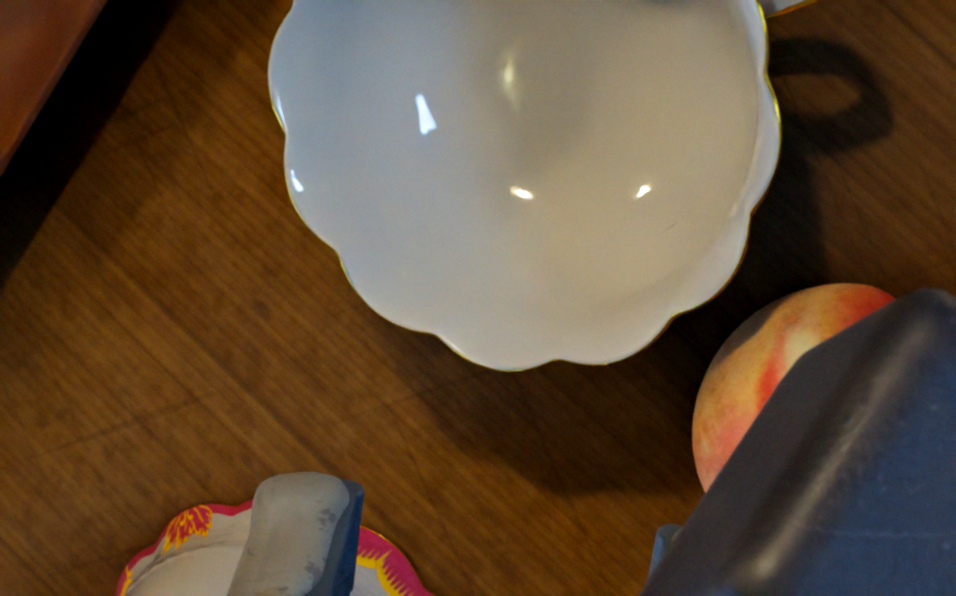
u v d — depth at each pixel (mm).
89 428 576
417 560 549
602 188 495
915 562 132
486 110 502
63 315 571
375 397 543
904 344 135
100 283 564
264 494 287
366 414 545
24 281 573
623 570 529
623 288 479
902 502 132
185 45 539
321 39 478
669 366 512
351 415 546
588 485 527
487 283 489
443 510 543
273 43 472
